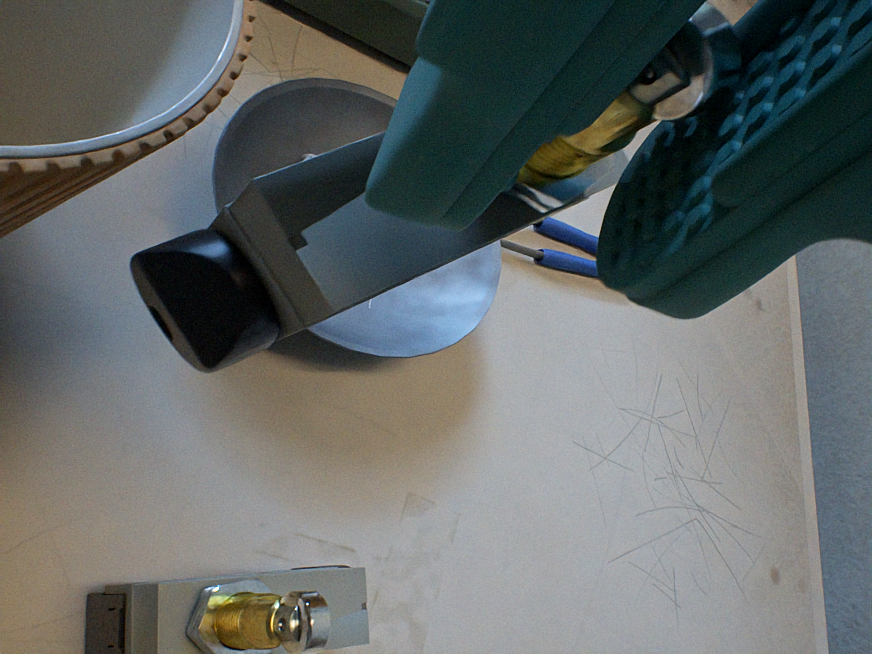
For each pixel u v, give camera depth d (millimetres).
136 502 230
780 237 82
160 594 186
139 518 229
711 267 88
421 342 274
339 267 107
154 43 174
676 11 63
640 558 344
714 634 359
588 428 348
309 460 265
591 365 360
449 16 66
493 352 327
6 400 217
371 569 268
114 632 198
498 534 303
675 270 90
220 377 255
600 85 70
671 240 90
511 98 71
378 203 90
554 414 338
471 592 288
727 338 431
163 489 235
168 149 266
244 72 293
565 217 379
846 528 442
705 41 85
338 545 263
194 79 151
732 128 87
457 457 302
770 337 456
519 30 65
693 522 372
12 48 205
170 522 234
